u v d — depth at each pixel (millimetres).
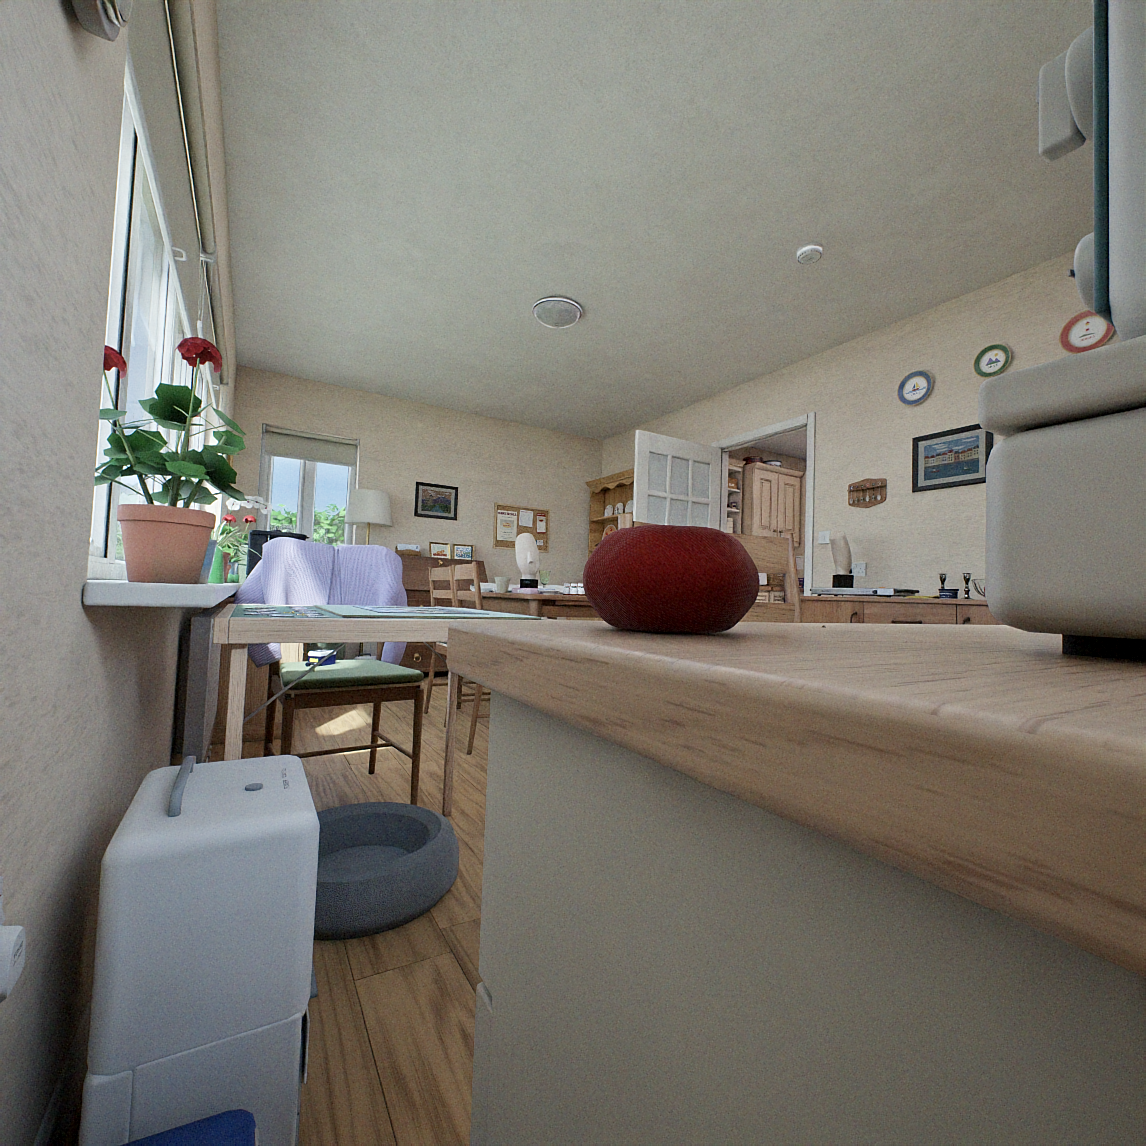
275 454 4561
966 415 3003
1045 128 190
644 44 1734
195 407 906
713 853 111
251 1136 594
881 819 71
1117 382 136
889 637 212
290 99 1978
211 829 651
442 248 2808
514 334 3713
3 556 465
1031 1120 65
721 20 1654
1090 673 110
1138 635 135
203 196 1799
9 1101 554
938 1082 74
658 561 172
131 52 943
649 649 126
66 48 532
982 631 308
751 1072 100
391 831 1544
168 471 839
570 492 5936
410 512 5075
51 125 508
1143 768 51
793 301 3178
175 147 1426
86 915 809
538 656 155
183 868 627
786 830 97
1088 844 53
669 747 106
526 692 161
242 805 714
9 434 462
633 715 116
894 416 3343
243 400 4424
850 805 74
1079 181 2218
